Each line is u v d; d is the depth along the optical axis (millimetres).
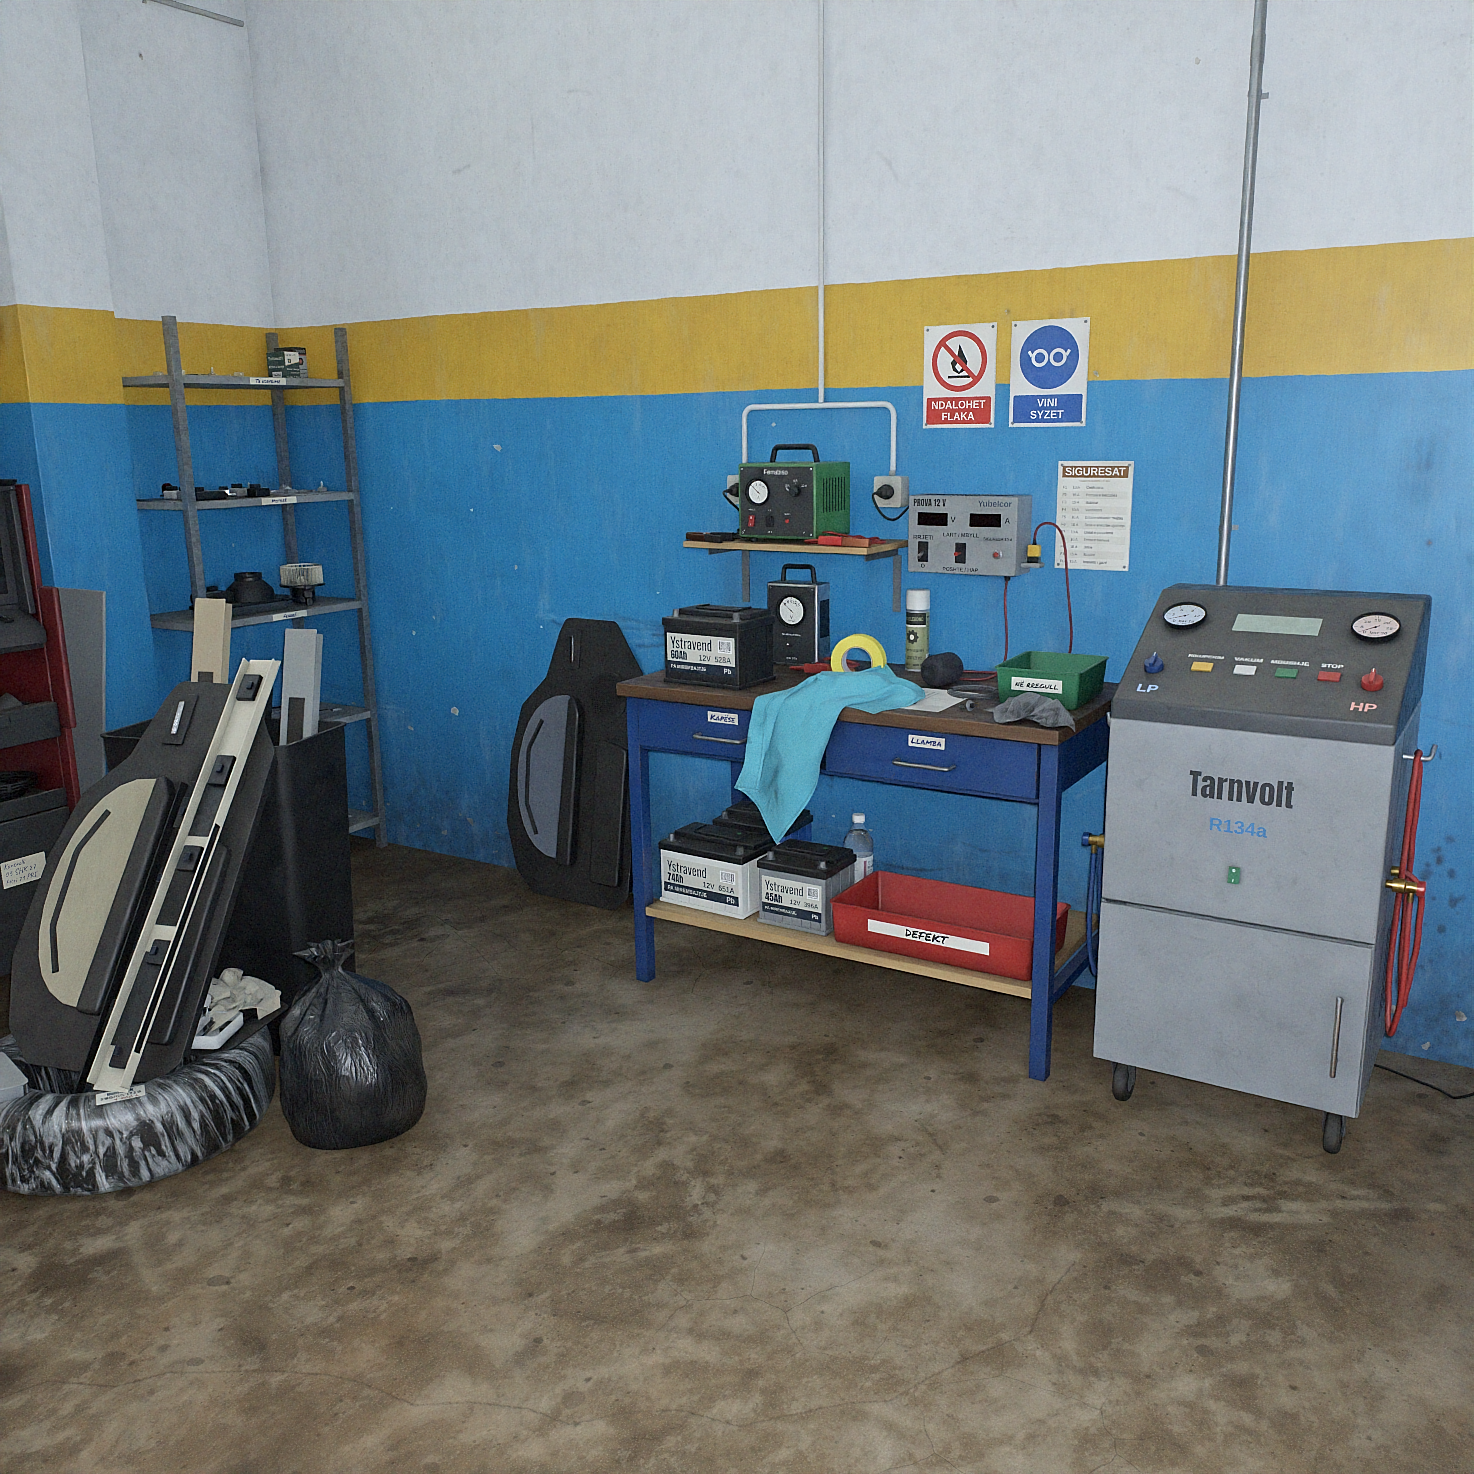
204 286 4481
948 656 3356
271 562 4834
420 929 4098
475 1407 2088
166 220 4337
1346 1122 2894
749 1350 2208
